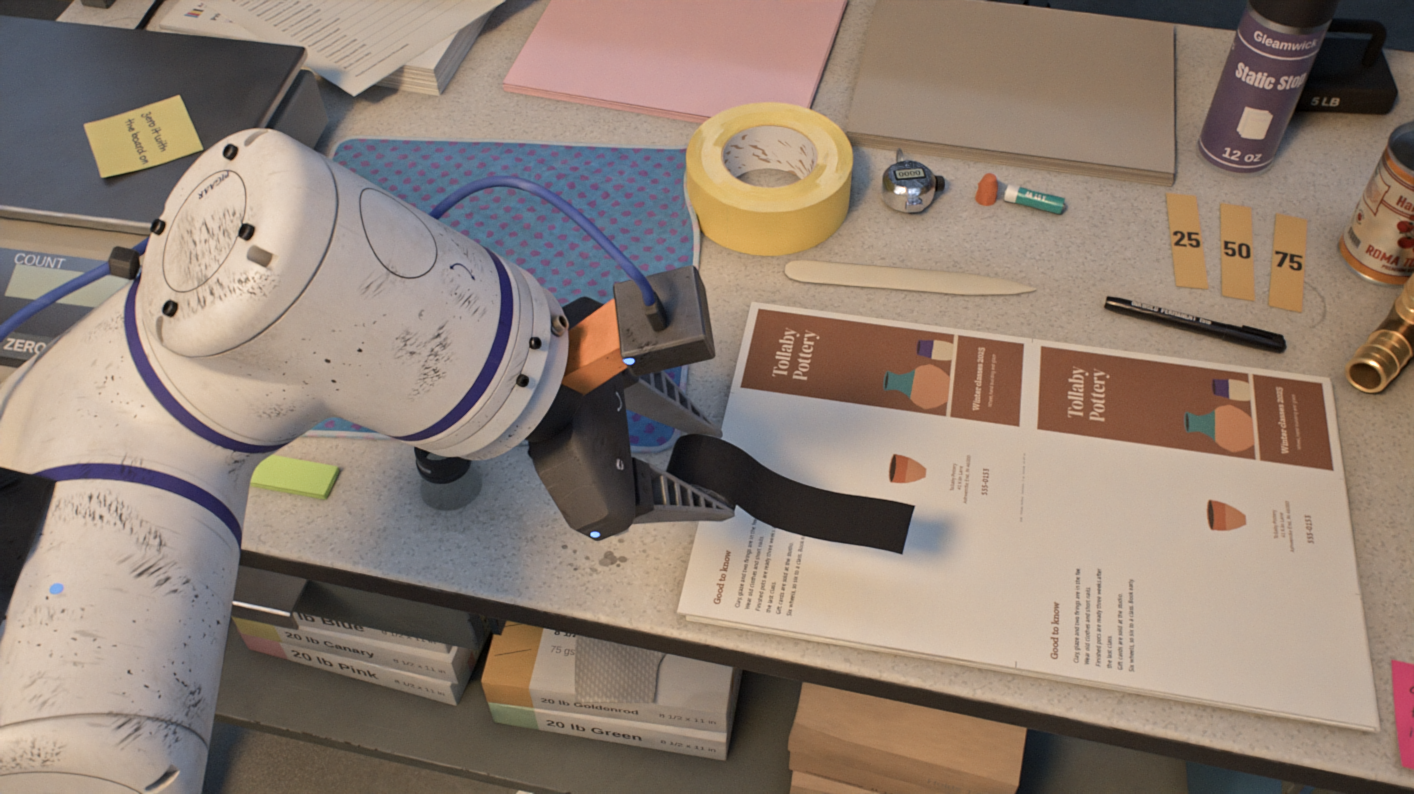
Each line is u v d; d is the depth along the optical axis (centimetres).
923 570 86.3
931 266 105.8
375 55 119.4
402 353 54.9
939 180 109.5
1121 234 107.8
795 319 100.7
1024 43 122.1
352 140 116.3
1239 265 105.2
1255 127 107.8
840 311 102.8
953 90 117.9
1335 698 80.2
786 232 104.9
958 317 102.2
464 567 88.4
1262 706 79.9
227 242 51.0
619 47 123.5
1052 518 88.8
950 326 101.6
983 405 95.1
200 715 51.3
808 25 125.2
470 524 90.6
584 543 89.5
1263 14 101.0
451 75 122.2
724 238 106.8
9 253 98.4
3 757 46.2
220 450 57.0
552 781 151.6
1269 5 100.2
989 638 83.1
